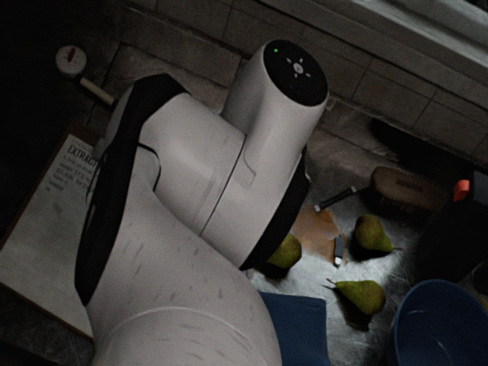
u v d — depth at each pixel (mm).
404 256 1297
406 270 1282
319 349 1131
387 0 1227
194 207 534
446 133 1339
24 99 1205
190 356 288
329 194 1314
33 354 997
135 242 370
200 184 528
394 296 1245
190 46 1305
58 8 1311
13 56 1243
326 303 1193
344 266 1243
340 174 1347
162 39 1309
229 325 319
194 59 1329
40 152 1163
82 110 1233
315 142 1367
